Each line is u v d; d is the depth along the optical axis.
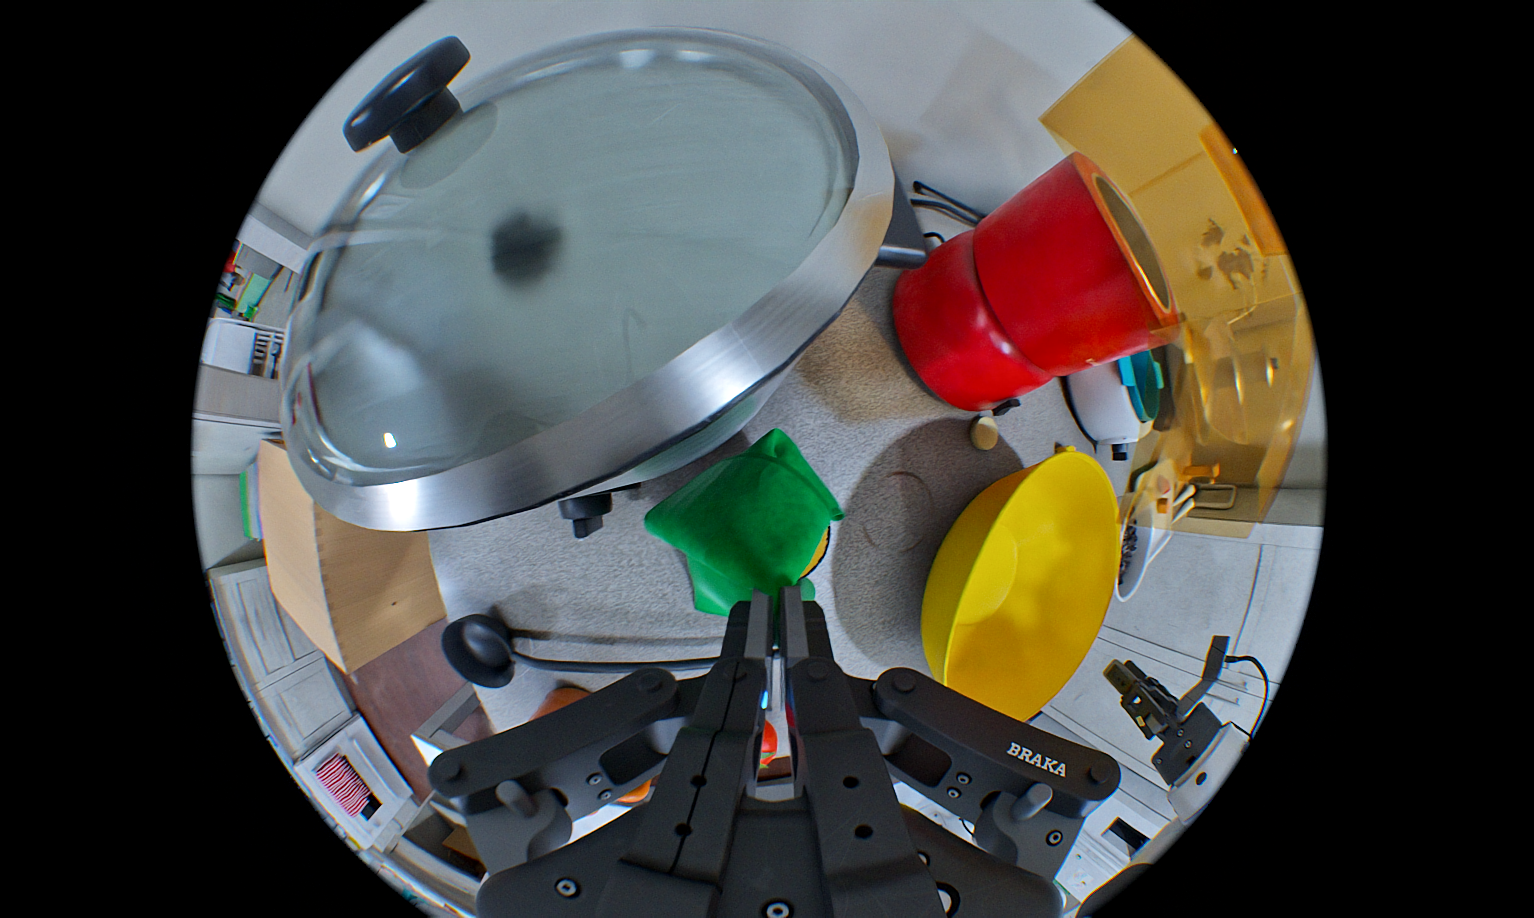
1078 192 0.076
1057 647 0.215
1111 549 0.198
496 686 0.184
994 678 0.228
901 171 0.260
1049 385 0.294
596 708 0.050
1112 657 0.733
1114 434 0.255
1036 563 0.266
